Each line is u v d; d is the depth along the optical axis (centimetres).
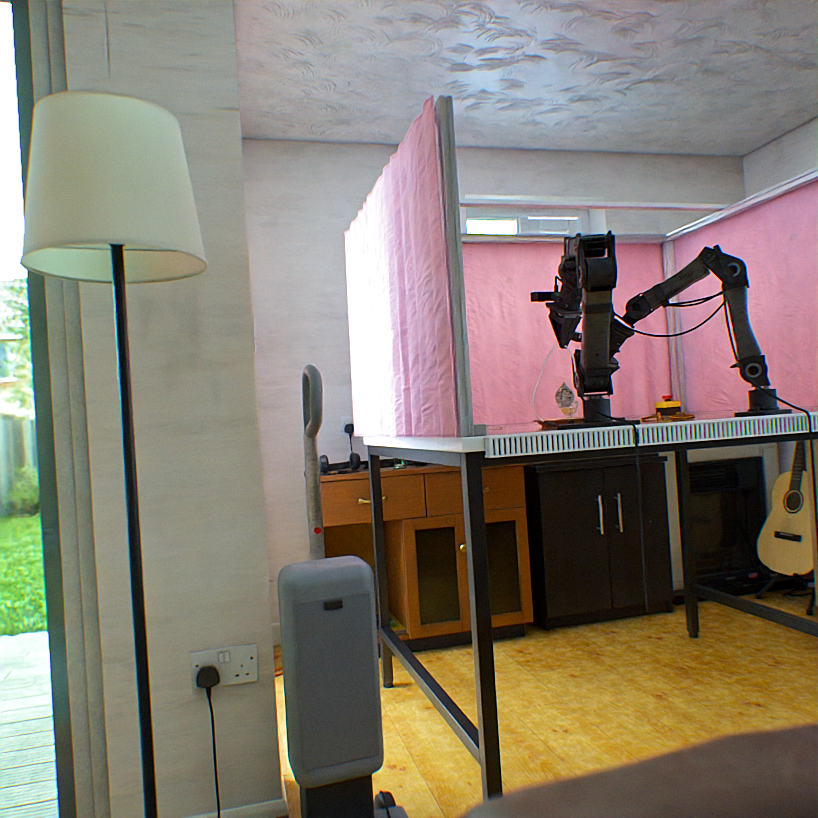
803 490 316.2
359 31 231.6
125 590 154.8
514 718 218.6
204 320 160.4
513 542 306.5
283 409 312.5
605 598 309.5
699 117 319.2
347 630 146.0
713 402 270.0
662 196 362.9
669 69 271.6
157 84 159.2
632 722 210.6
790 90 297.1
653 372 288.9
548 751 195.9
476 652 151.6
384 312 202.6
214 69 162.3
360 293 237.2
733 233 256.0
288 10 217.5
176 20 160.5
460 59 253.9
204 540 159.2
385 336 203.0
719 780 59.7
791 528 318.5
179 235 122.9
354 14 221.8
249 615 161.2
